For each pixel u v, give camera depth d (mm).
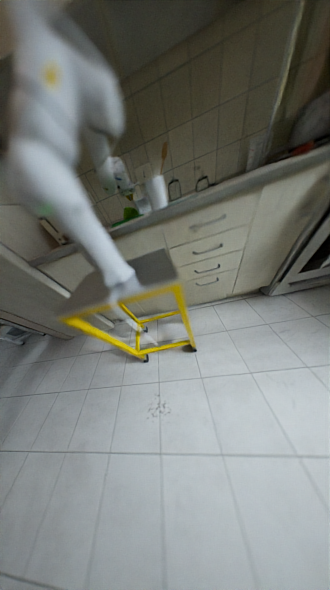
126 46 418
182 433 555
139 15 362
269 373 620
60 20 195
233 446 488
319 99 463
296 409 510
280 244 623
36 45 173
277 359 652
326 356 604
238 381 633
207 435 529
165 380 737
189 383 690
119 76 500
